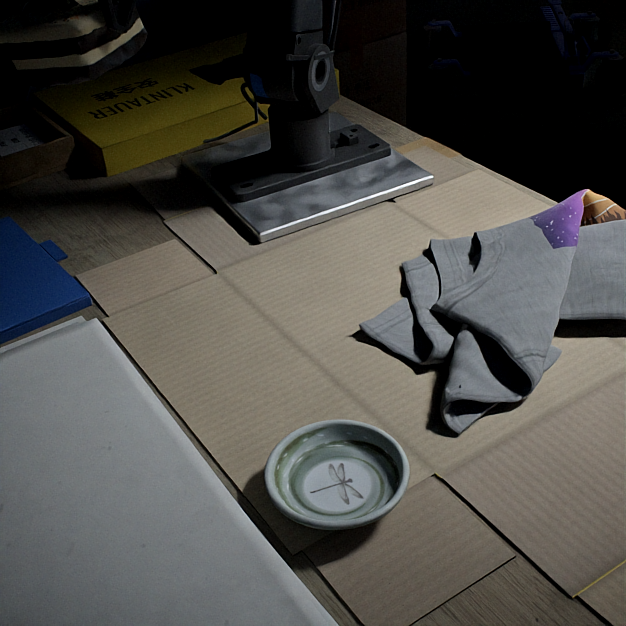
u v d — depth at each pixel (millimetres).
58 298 786
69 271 845
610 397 655
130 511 567
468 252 800
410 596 527
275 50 855
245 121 1075
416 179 922
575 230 742
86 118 1048
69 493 583
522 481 594
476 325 684
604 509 571
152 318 772
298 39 848
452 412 643
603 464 602
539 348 667
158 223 909
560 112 2954
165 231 895
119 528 556
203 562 531
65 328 733
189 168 985
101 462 604
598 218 774
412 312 747
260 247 856
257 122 1037
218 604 507
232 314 769
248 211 891
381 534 566
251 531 547
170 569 528
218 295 794
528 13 3754
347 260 827
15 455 615
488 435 631
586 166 2641
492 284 721
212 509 564
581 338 713
